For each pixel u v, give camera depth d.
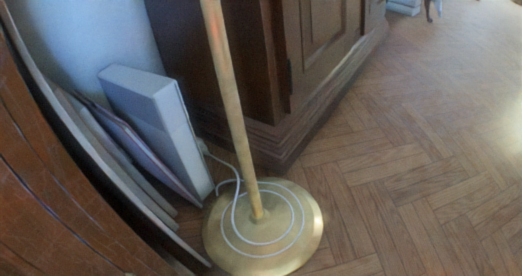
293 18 0.467
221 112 0.680
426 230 0.480
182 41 0.591
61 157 0.149
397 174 0.601
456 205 0.504
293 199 0.555
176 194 0.638
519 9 2.634
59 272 0.160
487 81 0.861
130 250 0.233
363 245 0.488
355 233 0.511
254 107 0.597
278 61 0.514
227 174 0.669
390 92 0.845
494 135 0.635
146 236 0.453
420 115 0.745
